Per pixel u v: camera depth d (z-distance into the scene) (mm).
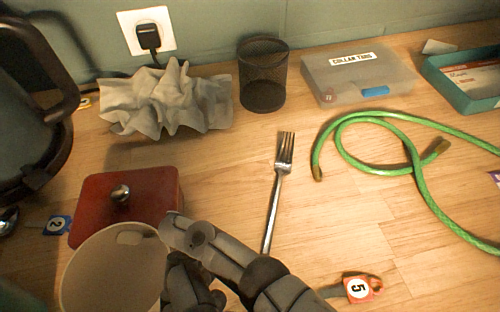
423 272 345
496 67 560
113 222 324
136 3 504
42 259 369
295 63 605
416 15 647
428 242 367
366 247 365
